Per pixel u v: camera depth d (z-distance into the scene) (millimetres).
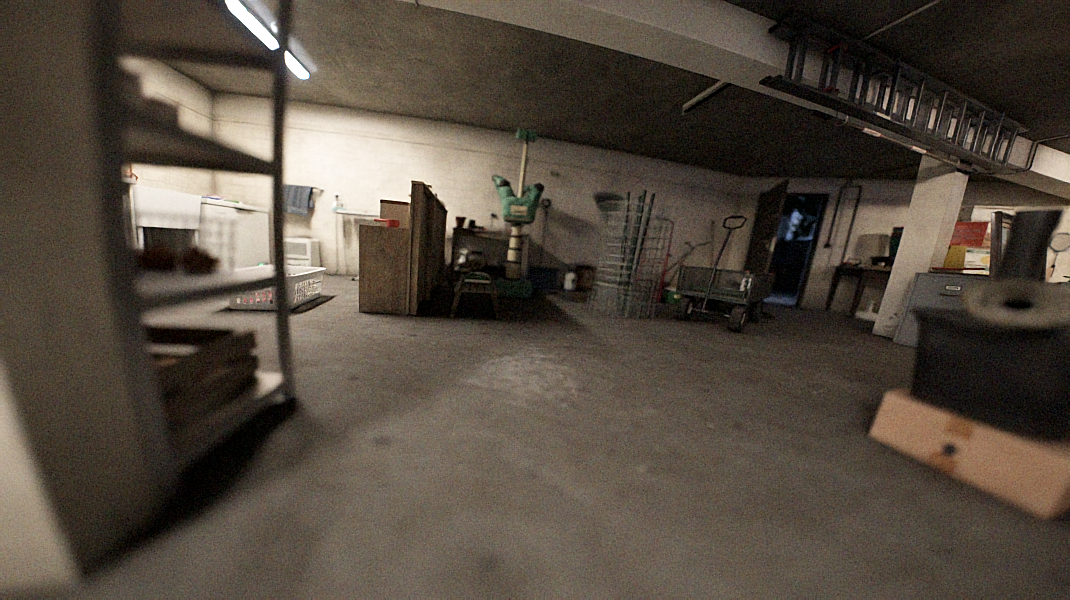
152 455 395
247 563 355
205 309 1501
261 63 622
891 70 1673
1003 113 1786
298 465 550
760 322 2623
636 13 1303
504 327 1747
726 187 4194
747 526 496
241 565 351
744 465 669
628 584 388
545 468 621
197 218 518
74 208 291
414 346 1293
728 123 2690
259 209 2897
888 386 1227
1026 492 526
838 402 1041
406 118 3167
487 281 2217
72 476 292
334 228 3242
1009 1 1121
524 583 381
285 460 557
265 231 3025
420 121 3204
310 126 2983
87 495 305
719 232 4323
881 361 1621
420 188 1695
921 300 2035
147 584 306
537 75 2230
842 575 402
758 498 565
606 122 2953
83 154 293
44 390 271
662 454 696
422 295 2253
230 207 2546
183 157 617
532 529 470
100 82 300
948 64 1535
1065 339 497
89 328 314
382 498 501
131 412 364
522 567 404
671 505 541
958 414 645
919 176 2224
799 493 581
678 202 4078
